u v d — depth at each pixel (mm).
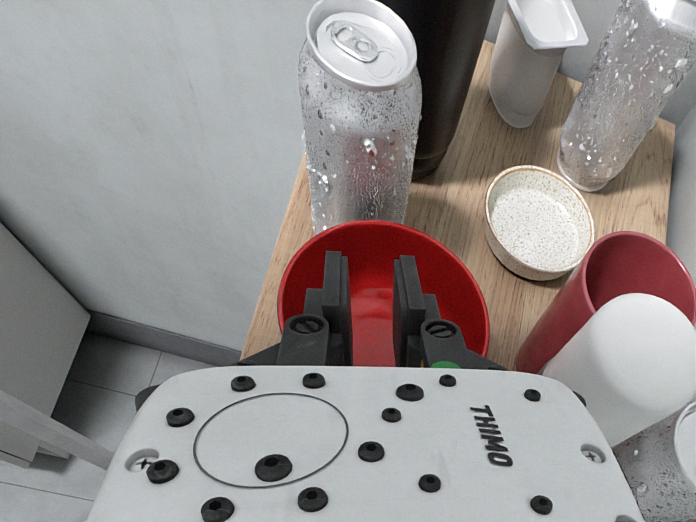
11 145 584
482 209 343
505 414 82
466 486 66
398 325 130
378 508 61
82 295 921
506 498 66
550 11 325
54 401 933
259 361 107
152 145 544
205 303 863
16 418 512
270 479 63
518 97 340
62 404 1031
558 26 324
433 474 66
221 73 448
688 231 364
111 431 1045
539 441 77
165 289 842
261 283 769
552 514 66
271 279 295
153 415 74
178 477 64
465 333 281
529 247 337
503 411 82
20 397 846
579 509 68
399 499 63
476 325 265
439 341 111
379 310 297
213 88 464
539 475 71
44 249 791
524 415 82
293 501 61
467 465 70
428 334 113
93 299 928
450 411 80
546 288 344
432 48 240
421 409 79
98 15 419
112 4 408
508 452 74
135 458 68
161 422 72
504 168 355
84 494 1010
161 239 708
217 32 414
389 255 270
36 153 589
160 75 462
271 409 75
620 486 75
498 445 74
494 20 368
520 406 84
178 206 633
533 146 365
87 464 1021
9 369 808
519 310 335
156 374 1089
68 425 1027
